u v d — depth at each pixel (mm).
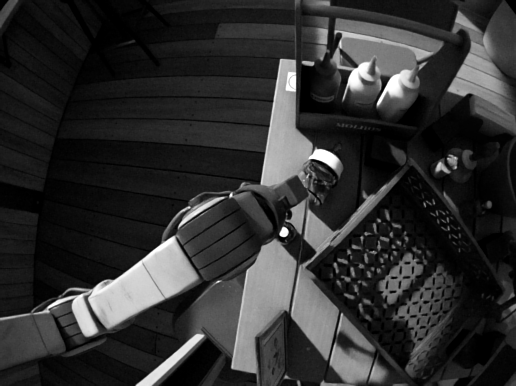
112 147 1468
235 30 1478
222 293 1019
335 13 294
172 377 628
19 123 1188
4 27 612
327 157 492
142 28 1592
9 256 1211
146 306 277
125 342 1300
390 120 526
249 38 1457
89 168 1473
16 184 1249
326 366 498
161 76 1498
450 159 441
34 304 1417
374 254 511
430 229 501
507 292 377
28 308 1350
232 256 240
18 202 1273
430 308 484
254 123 1373
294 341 515
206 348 905
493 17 1017
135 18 1625
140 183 1409
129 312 287
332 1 653
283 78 595
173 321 1060
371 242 515
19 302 1268
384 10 631
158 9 1605
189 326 1015
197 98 1436
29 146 1315
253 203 294
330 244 411
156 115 1455
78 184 1471
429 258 493
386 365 479
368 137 552
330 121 518
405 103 445
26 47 1046
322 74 431
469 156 455
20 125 1200
